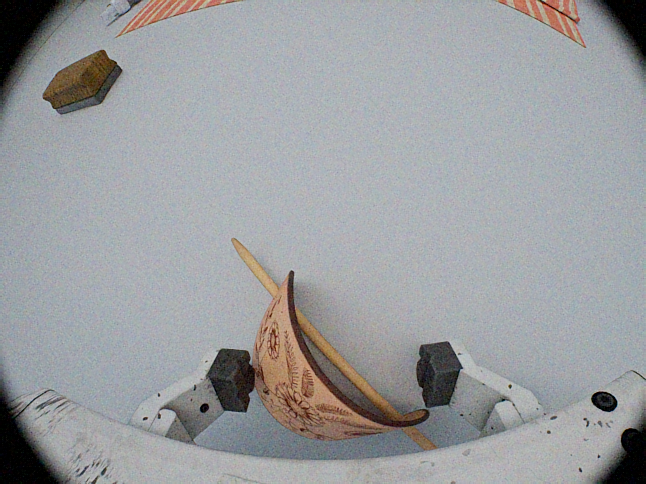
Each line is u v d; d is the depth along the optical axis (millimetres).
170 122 143
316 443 96
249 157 130
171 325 113
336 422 67
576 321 97
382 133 128
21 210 150
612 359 87
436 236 114
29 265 133
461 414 71
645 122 120
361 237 116
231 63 152
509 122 125
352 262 114
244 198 125
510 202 114
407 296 109
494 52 140
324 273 114
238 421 101
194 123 140
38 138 175
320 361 105
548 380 92
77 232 132
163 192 131
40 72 247
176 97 149
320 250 116
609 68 138
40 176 155
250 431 99
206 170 131
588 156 117
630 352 85
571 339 95
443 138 125
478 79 134
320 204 121
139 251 124
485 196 116
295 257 116
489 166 120
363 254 114
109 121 154
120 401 104
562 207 111
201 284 117
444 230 114
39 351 114
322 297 112
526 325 100
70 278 125
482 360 99
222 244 120
